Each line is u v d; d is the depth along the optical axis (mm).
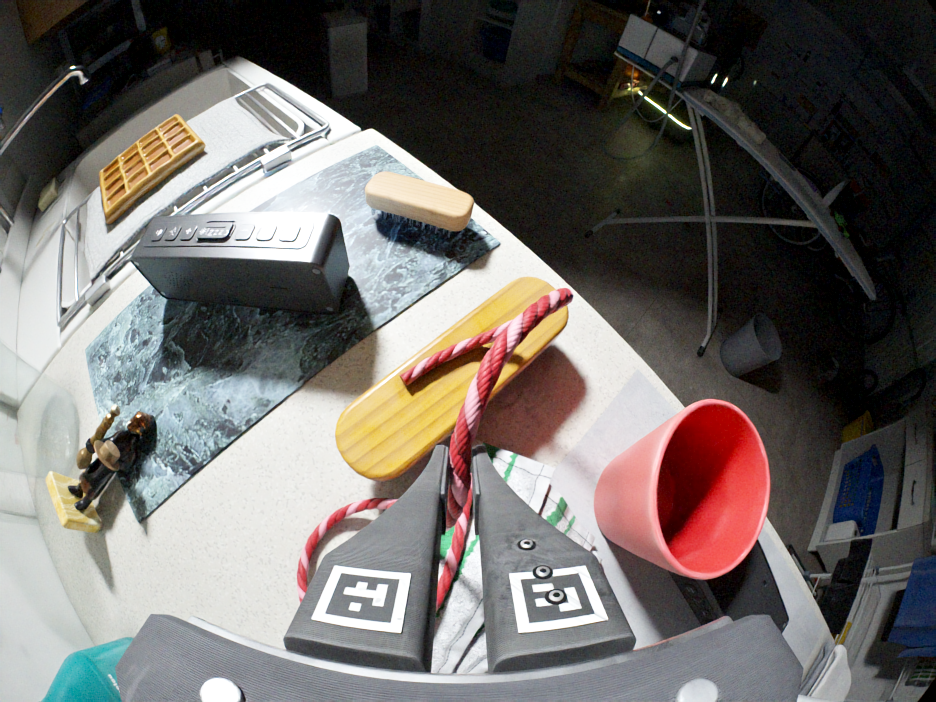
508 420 250
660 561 138
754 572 170
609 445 249
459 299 286
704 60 699
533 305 124
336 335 258
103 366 213
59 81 132
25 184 236
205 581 168
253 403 228
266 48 2429
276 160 324
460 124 1857
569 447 246
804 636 157
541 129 1953
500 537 64
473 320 226
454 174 1640
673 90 777
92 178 395
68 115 451
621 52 816
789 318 1644
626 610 194
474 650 157
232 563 179
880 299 1665
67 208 288
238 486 204
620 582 205
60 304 221
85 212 360
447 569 170
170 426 209
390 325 269
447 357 207
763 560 174
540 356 273
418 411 198
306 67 2149
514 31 1708
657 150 2134
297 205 308
